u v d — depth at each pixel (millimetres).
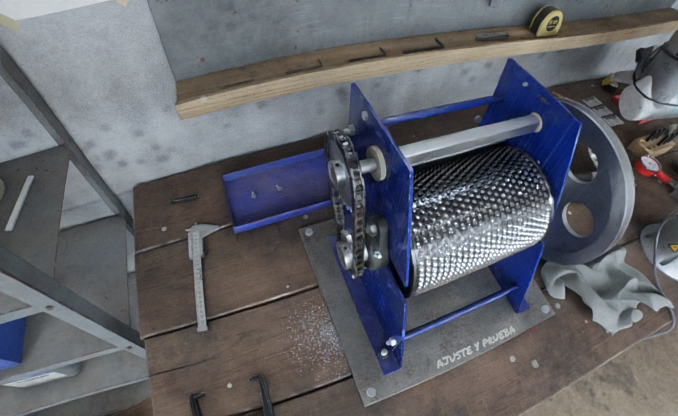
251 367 567
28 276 403
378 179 404
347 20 632
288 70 623
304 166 826
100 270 748
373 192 452
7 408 811
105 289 721
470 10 697
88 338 655
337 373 564
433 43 693
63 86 552
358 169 352
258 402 534
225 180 796
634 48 1062
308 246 696
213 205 762
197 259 677
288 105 790
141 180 802
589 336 587
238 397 537
